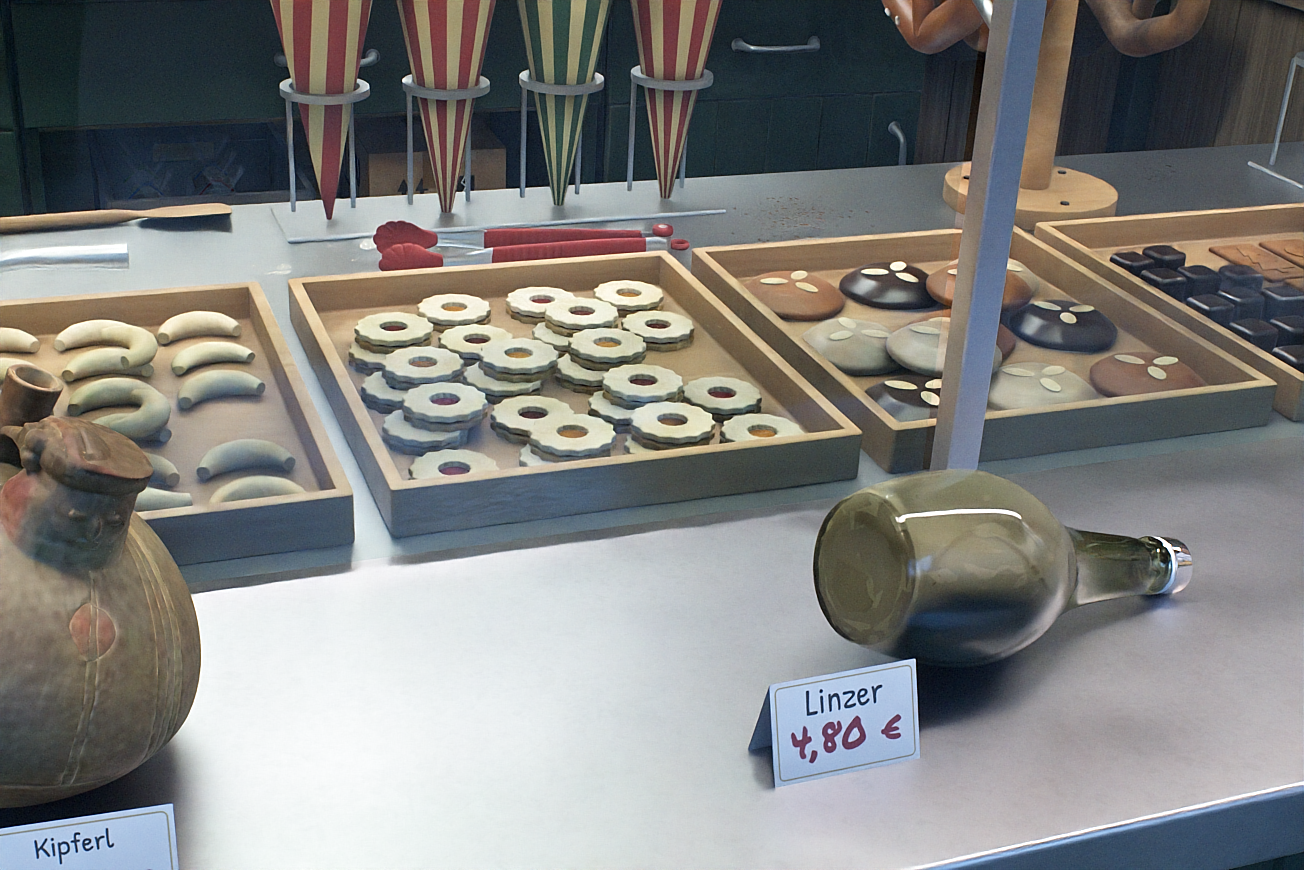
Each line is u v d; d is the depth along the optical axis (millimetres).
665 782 719
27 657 609
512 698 768
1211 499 988
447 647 803
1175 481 1007
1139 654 831
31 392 657
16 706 605
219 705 751
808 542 915
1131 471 1016
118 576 650
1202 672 819
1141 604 874
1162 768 747
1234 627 859
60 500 622
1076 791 728
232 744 726
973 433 943
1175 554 867
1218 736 771
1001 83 854
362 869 659
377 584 852
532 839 680
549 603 844
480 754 729
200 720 741
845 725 728
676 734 750
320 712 751
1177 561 866
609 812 698
